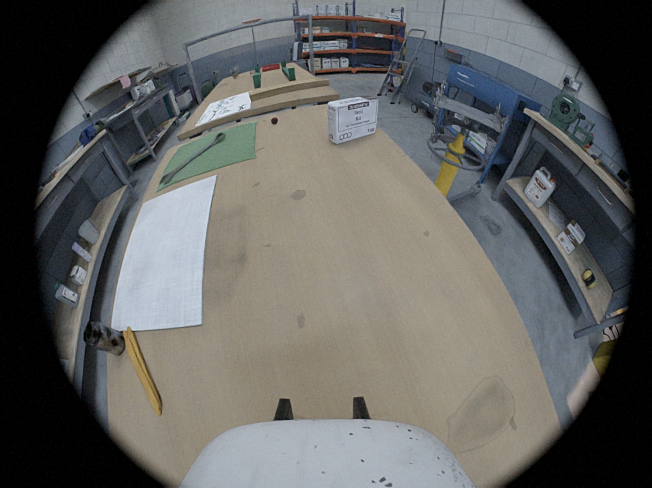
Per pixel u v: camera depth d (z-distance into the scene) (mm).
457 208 1389
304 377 176
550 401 112
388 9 2999
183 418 131
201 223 288
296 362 185
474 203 1424
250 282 237
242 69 3622
